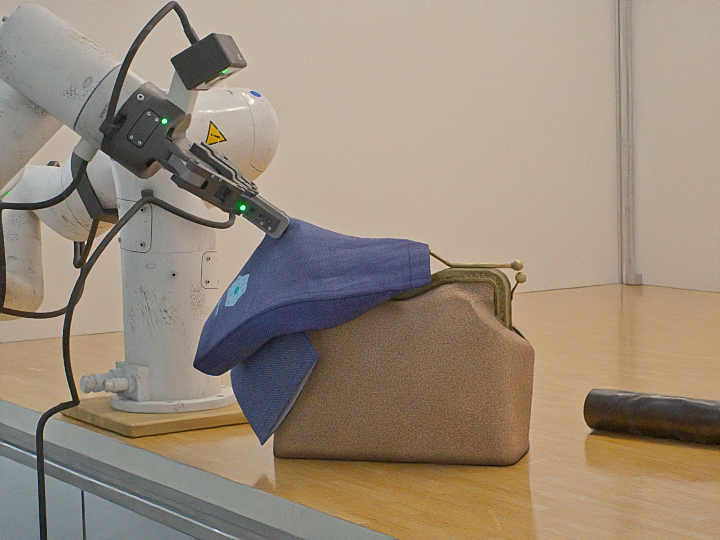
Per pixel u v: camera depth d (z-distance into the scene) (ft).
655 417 5.303
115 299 8.240
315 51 8.701
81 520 9.372
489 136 9.271
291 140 8.665
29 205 5.567
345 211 8.849
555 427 5.576
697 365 6.770
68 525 9.336
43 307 8.060
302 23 8.654
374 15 8.862
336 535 4.459
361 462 5.114
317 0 8.689
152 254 5.764
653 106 9.528
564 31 9.478
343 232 8.851
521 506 4.512
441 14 9.067
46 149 8.018
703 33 9.166
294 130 8.670
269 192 8.621
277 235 5.191
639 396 5.378
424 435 5.039
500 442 4.994
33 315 6.282
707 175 9.215
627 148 9.687
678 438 5.288
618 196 9.721
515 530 4.263
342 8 8.764
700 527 4.247
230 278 8.542
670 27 9.373
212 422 5.717
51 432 6.027
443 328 5.014
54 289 8.082
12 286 6.235
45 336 8.074
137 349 5.825
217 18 8.416
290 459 5.184
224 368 5.186
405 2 8.951
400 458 5.082
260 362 5.211
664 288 9.476
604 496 4.600
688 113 9.303
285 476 4.949
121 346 7.741
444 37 9.086
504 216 9.354
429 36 9.038
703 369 6.668
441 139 9.117
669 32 9.382
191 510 5.298
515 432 5.036
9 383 6.775
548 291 9.479
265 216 5.167
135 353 5.832
